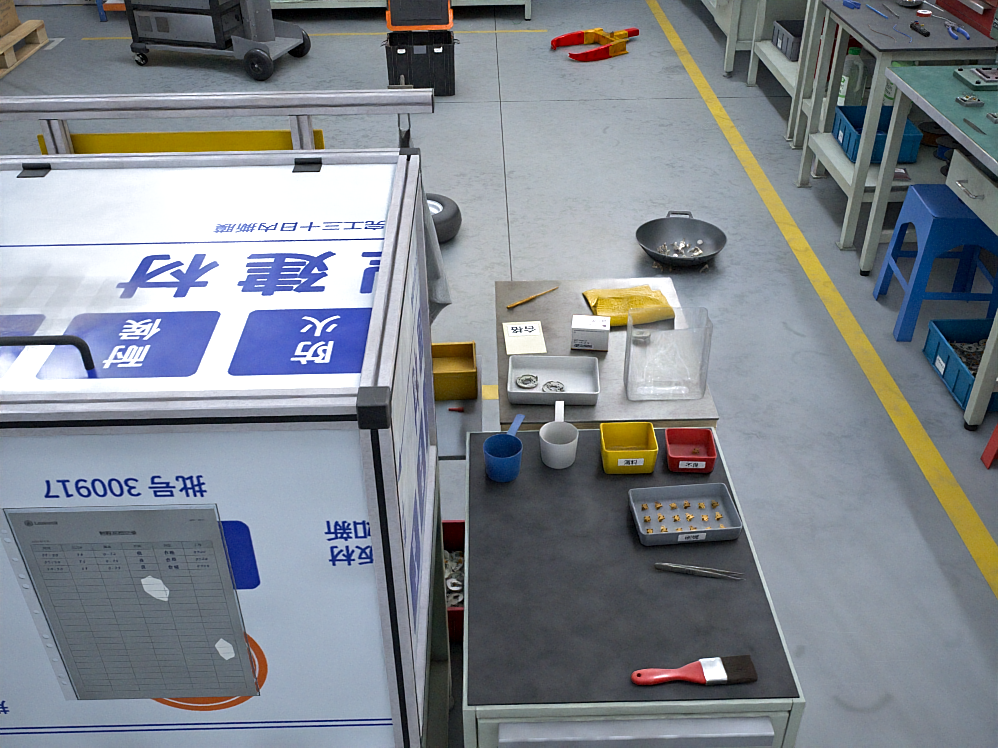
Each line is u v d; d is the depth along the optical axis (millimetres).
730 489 1519
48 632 1097
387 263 1150
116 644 1109
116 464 966
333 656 1130
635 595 1340
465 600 1340
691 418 1673
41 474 971
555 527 1454
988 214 2730
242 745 1219
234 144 1589
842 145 4135
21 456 958
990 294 3239
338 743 1221
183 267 1173
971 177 2821
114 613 1082
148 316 1078
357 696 1171
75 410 915
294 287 1129
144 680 1145
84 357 982
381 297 1084
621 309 1958
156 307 1095
